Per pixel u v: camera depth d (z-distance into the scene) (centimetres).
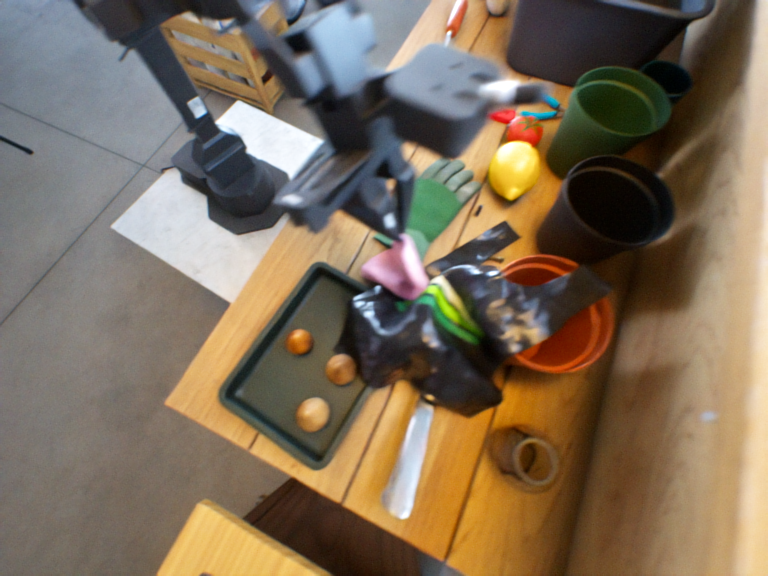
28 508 113.9
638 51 50.0
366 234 49.4
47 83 186.6
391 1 211.2
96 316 138.1
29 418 124.2
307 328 43.9
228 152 60.4
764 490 13.3
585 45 52.1
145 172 164.3
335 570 42.7
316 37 15.2
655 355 35.4
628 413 35.6
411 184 25.5
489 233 48.9
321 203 21.3
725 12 52.8
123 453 119.8
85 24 204.6
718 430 15.4
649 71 48.3
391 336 34.6
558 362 34.6
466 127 14.0
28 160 167.3
